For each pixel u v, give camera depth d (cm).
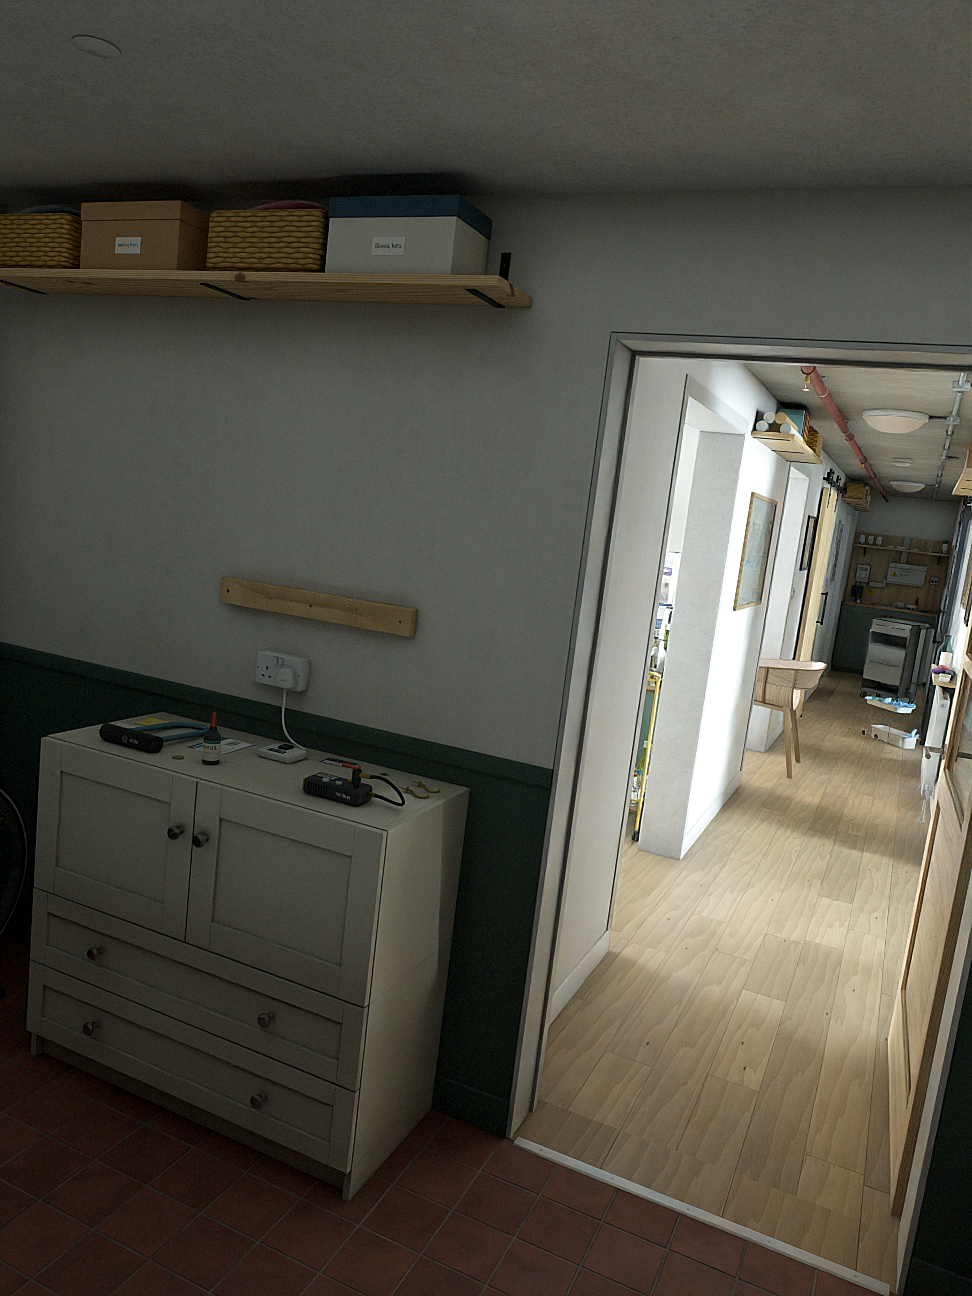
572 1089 270.6
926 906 287.4
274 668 258.9
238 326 259.2
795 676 646.8
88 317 280.6
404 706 248.1
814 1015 329.5
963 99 152.1
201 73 176.8
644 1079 279.7
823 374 412.8
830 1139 261.8
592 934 336.7
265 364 256.7
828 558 953.7
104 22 160.8
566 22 142.8
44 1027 251.3
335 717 257.2
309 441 253.1
